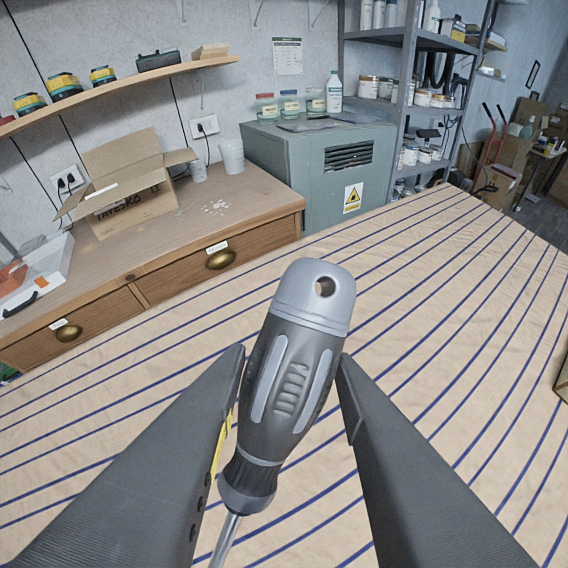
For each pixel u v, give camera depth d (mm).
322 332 78
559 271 434
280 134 718
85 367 364
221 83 779
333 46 842
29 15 339
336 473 251
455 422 271
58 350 567
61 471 237
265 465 79
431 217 601
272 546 195
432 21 599
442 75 1142
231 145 992
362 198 1005
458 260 484
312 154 744
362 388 76
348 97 987
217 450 55
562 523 151
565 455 200
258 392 78
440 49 867
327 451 272
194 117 826
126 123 703
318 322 78
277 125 799
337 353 83
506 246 508
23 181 598
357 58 927
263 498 78
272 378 77
